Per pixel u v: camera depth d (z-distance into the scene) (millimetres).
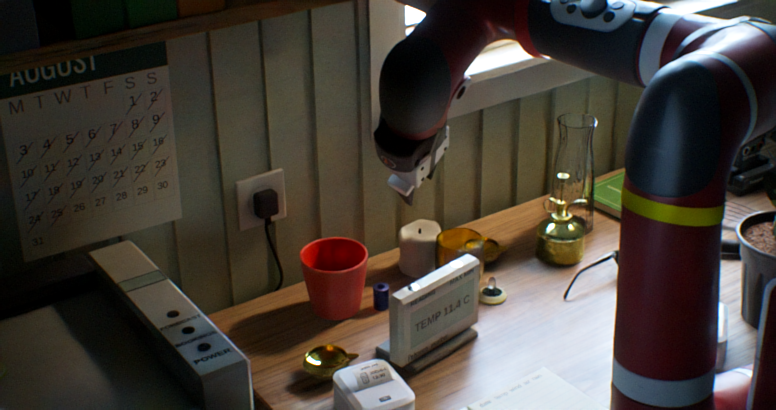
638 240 1113
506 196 2099
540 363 1647
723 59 1085
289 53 1713
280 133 1758
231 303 1833
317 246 1786
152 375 1357
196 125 1667
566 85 2080
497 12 1389
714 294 1121
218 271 1788
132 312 1433
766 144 2303
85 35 1232
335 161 1840
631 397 1173
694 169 1060
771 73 1105
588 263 1897
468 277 1659
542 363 1647
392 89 1372
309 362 1625
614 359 1189
